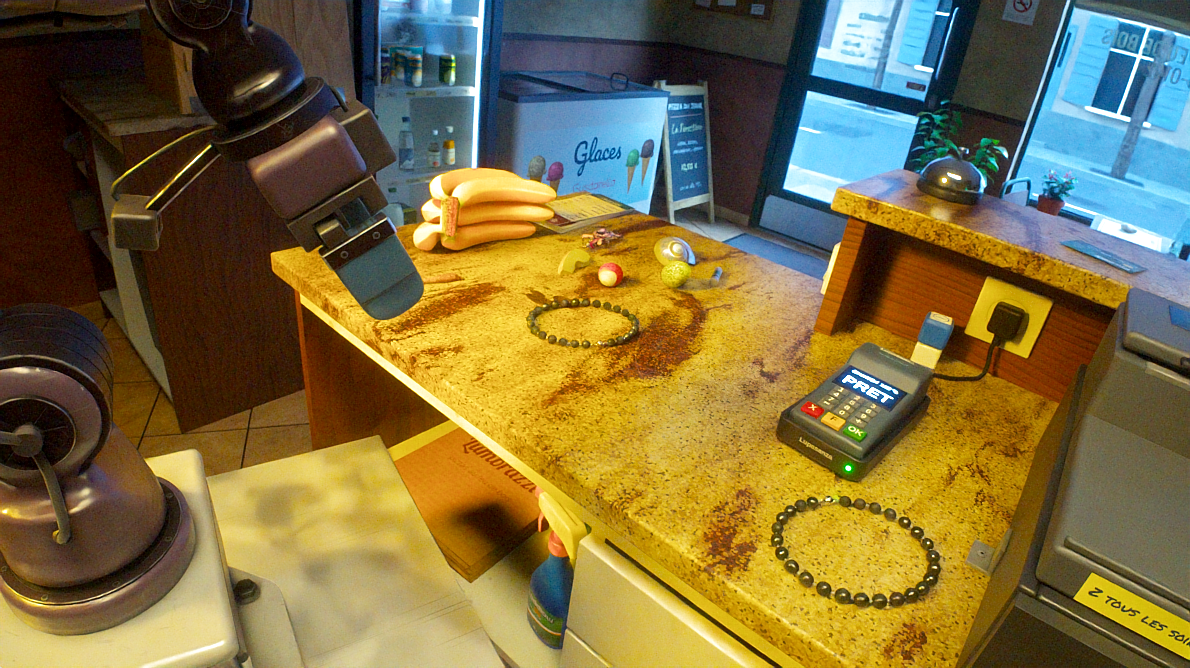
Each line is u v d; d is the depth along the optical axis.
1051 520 0.384
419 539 0.672
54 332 0.318
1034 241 0.682
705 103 4.008
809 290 0.989
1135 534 0.347
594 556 0.577
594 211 1.159
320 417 1.013
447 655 0.557
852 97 3.637
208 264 1.677
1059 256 0.644
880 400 0.625
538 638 0.855
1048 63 2.963
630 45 3.939
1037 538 0.381
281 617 0.515
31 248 1.992
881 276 0.877
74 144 1.636
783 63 3.815
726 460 0.590
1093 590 0.325
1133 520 0.359
